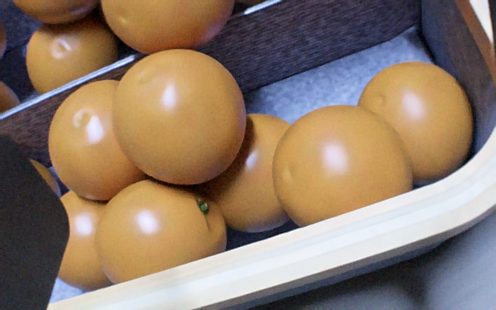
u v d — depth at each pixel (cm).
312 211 17.8
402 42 26.3
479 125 20.8
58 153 21.5
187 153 18.2
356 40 25.9
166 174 19.0
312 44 25.3
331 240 15.4
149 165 18.9
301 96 27.2
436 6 21.2
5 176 7.7
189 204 20.2
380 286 24.1
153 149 18.2
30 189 8.2
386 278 24.1
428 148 20.0
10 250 7.3
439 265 23.6
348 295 24.4
